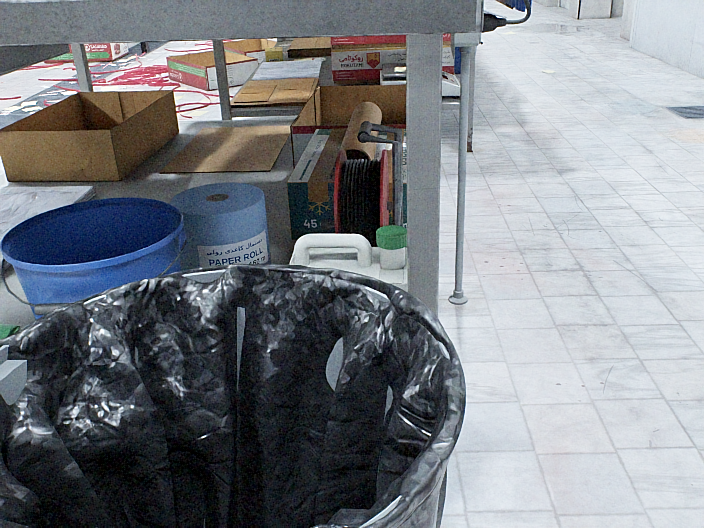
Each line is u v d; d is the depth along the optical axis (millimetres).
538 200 2479
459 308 1798
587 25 6628
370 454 762
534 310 1774
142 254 1049
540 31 6385
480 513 1167
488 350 1615
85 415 704
